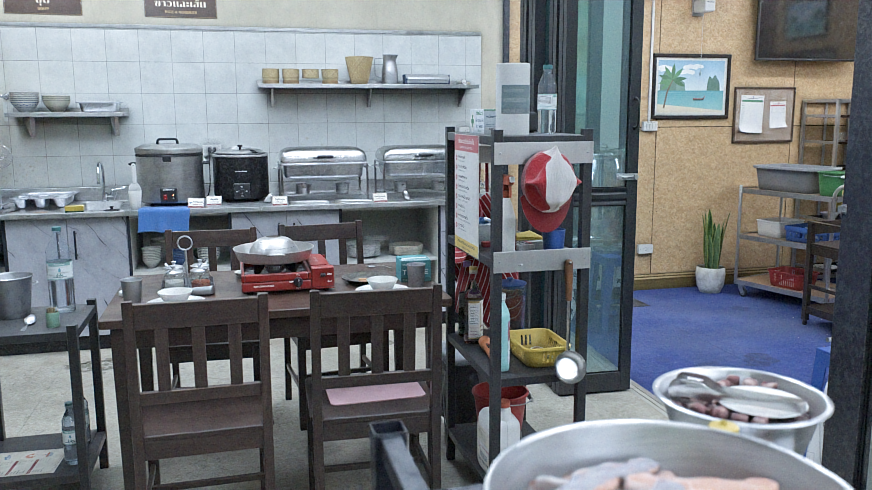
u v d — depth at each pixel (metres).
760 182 5.873
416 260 3.106
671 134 6.123
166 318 2.292
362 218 5.593
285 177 5.423
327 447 3.356
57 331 2.682
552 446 1.108
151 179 4.731
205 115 5.226
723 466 1.096
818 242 5.143
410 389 2.755
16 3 4.847
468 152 2.729
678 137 6.142
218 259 5.115
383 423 1.224
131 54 5.053
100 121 5.070
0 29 4.844
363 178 5.561
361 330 2.818
